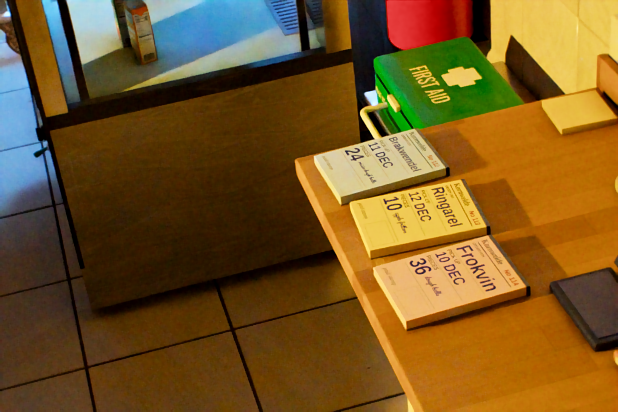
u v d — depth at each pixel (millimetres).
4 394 2547
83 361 2601
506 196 1612
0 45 3769
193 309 2696
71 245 2926
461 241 1547
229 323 2650
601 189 1603
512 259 1509
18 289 2816
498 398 1329
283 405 2437
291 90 2503
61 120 2407
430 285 1465
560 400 1318
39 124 3379
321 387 2466
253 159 2566
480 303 1438
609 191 1598
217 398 2472
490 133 1731
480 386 1346
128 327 2671
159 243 2617
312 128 2563
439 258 1503
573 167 1647
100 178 2498
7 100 3500
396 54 2061
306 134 2567
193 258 2659
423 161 1669
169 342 2619
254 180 2594
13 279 2847
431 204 1591
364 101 3284
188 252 2648
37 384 2560
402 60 2042
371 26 3028
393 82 1993
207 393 2486
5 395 2544
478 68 1997
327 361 2523
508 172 1653
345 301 2668
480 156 1689
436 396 1340
